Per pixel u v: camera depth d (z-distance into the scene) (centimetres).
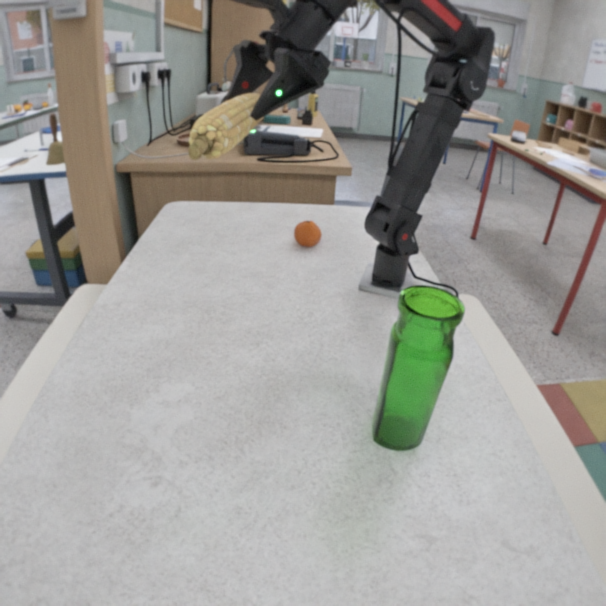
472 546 33.0
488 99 526.7
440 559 32.1
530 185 418.8
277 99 43.6
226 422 45.4
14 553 28.1
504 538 33.5
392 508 36.9
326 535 34.3
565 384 146.0
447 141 61.3
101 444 40.7
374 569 31.4
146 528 33.1
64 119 96.5
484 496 37.9
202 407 47.0
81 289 116.6
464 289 208.6
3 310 161.0
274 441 43.6
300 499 37.5
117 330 58.3
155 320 61.1
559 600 27.7
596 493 64.1
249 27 217.2
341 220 100.5
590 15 388.6
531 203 357.6
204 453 41.4
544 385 145.6
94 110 96.2
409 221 65.1
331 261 81.2
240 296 68.4
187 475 38.8
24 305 172.6
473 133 541.5
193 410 46.5
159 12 127.5
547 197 383.7
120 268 74.4
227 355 55.4
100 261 120.1
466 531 34.5
